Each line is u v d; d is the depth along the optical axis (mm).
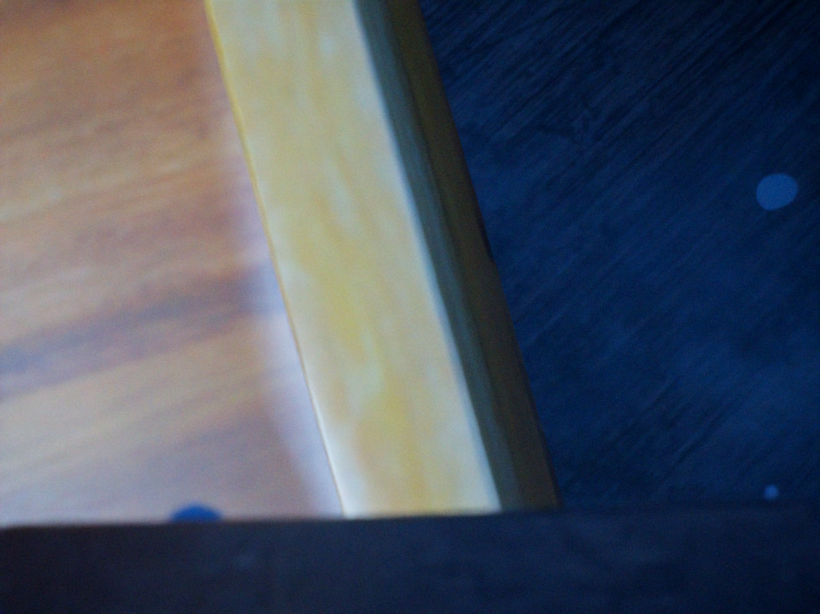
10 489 149
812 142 364
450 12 366
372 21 109
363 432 102
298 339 103
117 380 148
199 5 148
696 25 366
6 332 150
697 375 360
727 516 51
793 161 364
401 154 103
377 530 51
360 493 102
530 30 366
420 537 50
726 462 358
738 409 359
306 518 53
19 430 149
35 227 150
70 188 149
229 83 105
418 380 102
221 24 105
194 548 50
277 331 146
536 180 363
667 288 361
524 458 125
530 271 362
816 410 360
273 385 146
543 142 364
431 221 109
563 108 364
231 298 147
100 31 150
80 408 148
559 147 364
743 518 51
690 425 359
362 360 102
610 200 363
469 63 365
